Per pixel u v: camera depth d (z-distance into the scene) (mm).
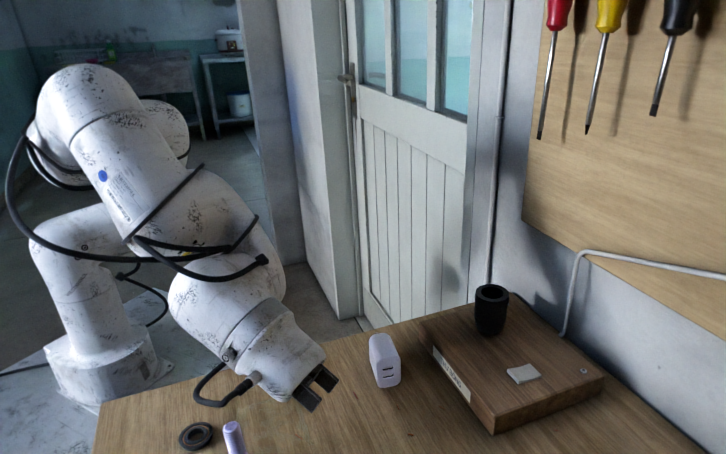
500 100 653
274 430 499
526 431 490
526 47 594
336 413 518
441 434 489
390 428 498
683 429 488
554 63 532
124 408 532
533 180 608
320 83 1596
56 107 415
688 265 426
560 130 544
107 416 521
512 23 610
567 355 549
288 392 418
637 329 520
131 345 716
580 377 516
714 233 398
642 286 479
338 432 495
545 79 503
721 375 437
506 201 704
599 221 516
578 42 493
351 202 1832
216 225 471
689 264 425
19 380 763
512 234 707
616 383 549
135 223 417
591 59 482
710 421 457
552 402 500
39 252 607
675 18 355
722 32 360
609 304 552
